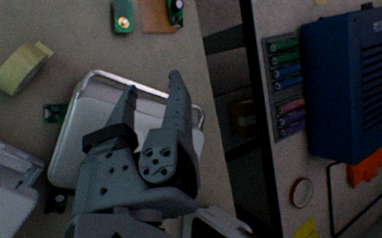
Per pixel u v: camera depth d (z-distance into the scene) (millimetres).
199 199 407
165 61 345
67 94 287
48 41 271
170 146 119
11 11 251
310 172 560
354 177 634
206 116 393
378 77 458
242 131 1242
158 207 123
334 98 449
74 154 230
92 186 126
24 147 272
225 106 1285
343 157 471
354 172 629
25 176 249
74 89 263
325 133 488
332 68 435
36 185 283
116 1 290
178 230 393
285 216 532
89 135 155
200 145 293
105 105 241
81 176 137
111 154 134
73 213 127
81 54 289
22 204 176
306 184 558
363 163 645
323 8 509
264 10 427
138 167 120
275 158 491
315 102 486
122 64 315
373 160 671
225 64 1494
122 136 158
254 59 442
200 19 1367
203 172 404
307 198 556
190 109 161
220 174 423
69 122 227
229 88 1534
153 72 338
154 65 337
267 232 710
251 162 1390
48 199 287
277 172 500
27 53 222
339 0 533
